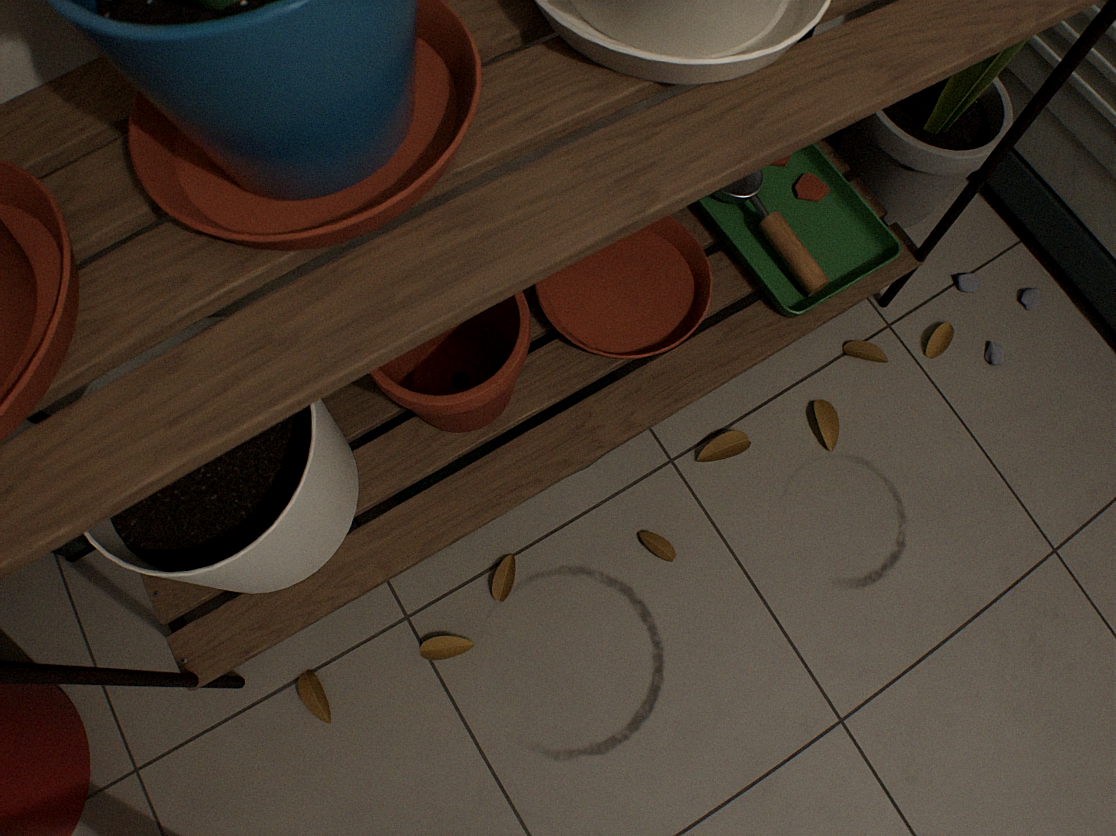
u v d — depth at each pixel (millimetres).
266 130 265
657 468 755
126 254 322
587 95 349
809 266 684
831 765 657
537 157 685
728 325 697
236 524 523
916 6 375
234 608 610
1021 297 814
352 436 663
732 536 731
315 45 232
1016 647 689
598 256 716
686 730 670
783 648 694
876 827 637
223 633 603
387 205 299
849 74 356
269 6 212
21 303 293
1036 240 849
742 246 721
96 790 648
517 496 643
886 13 372
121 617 703
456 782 656
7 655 689
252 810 645
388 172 328
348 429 664
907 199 784
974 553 722
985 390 782
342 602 613
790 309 675
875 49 363
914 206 796
